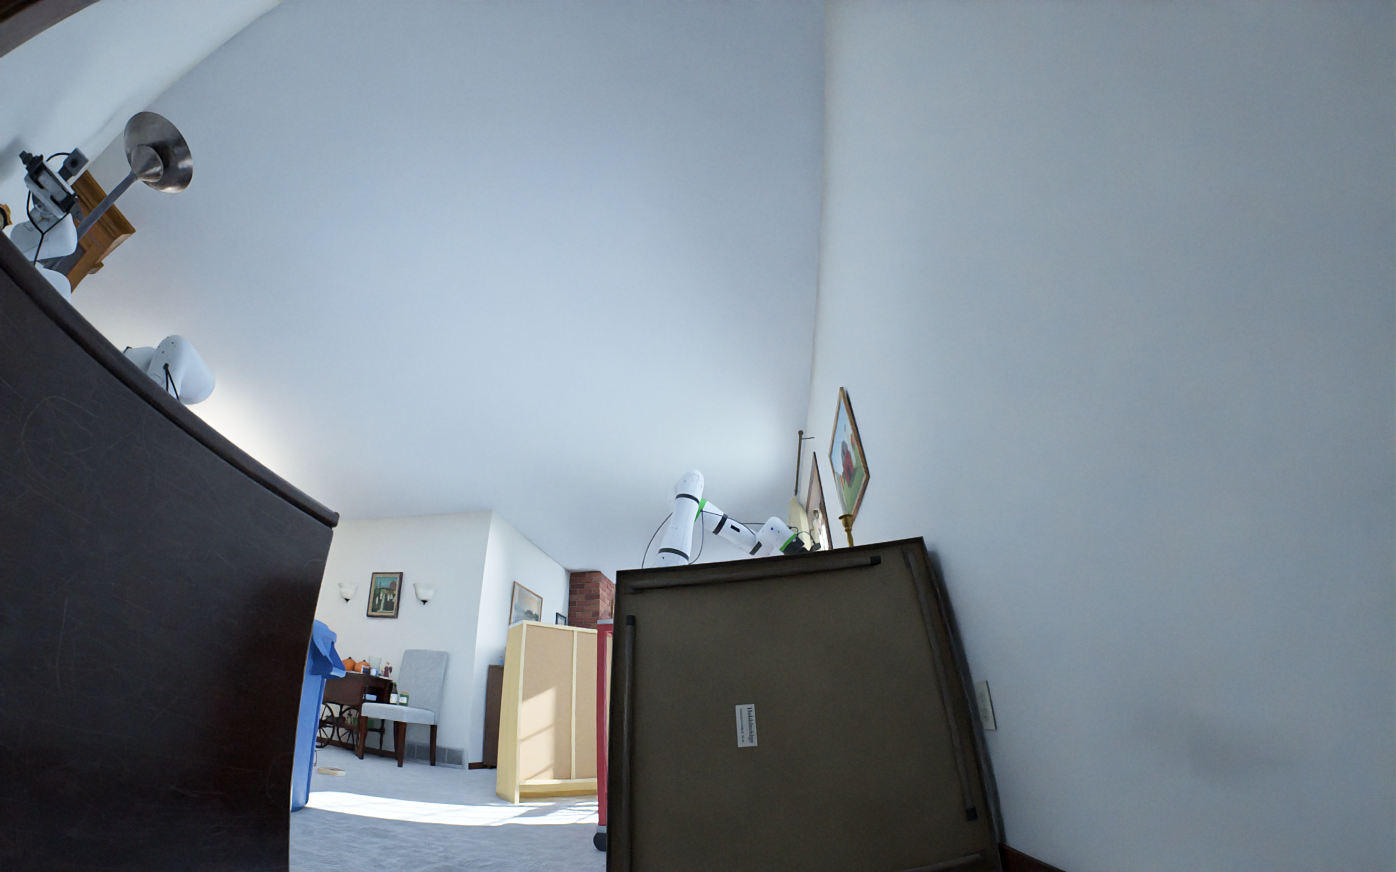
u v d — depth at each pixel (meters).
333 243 1.978
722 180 1.982
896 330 1.376
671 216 2.124
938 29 0.729
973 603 1.007
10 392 0.196
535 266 2.293
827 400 2.674
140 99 0.796
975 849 0.776
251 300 2.149
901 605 1.179
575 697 2.561
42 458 0.233
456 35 1.329
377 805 1.540
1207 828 0.289
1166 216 0.372
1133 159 0.395
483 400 3.165
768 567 1.303
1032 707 0.732
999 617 0.880
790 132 1.799
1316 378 0.227
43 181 0.283
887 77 1.038
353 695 3.264
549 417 3.387
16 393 0.203
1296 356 0.246
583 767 2.376
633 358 2.933
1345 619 0.190
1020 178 0.632
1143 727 0.439
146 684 0.314
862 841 0.838
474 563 4.340
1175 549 0.417
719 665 1.148
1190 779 0.338
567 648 2.679
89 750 0.212
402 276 2.227
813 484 3.680
